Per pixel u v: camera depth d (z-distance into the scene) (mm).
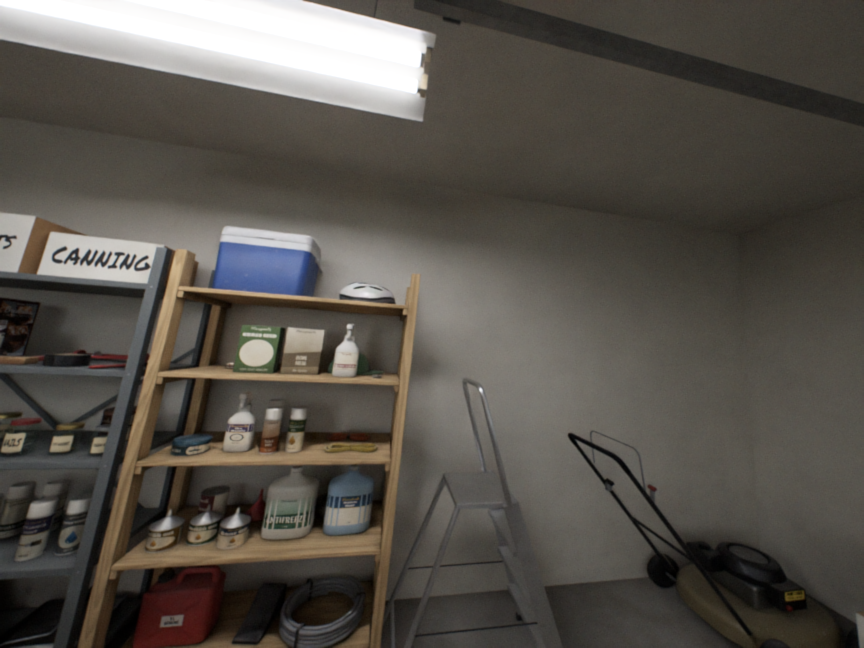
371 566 1636
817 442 1893
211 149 1778
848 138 1397
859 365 1763
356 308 1553
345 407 1724
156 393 1221
